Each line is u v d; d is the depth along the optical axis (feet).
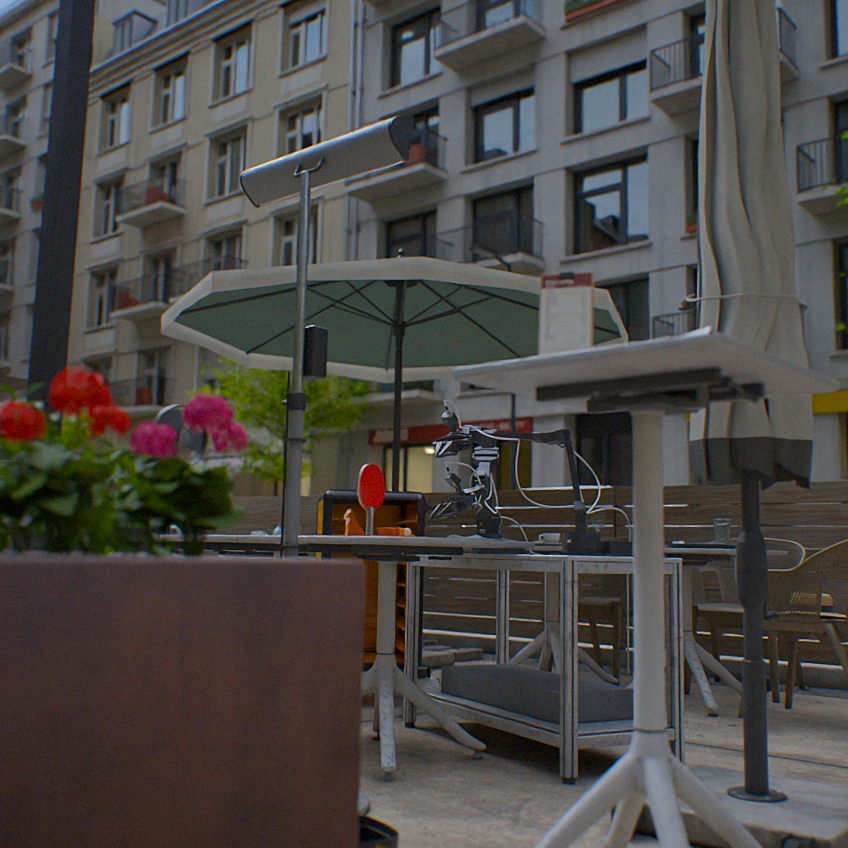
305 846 4.983
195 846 4.471
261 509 28.018
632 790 6.405
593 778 10.111
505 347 23.604
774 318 8.539
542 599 21.677
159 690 4.380
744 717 8.471
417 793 9.319
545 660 17.582
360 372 25.165
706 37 9.222
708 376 6.128
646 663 6.492
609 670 19.665
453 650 21.054
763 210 8.717
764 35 9.068
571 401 7.598
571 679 9.978
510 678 11.593
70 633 4.067
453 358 24.529
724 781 8.898
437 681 14.542
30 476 4.569
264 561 4.923
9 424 4.617
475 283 16.203
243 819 4.692
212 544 11.891
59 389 4.884
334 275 16.187
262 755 4.808
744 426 8.404
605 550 11.132
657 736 6.421
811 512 18.175
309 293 21.004
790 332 8.619
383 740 10.094
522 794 9.370
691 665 14.985
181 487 5.418
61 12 8.945
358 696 5.352
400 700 15.141
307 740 5.042
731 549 14.035
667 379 6.316
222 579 4.692
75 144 8.777
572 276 6.815
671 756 6.444
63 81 8.779
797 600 13.710
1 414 4.635
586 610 18.429
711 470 8.493
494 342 23.566
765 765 8.358
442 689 12.636
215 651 4.632
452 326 23.006
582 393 6.738
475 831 8.087
